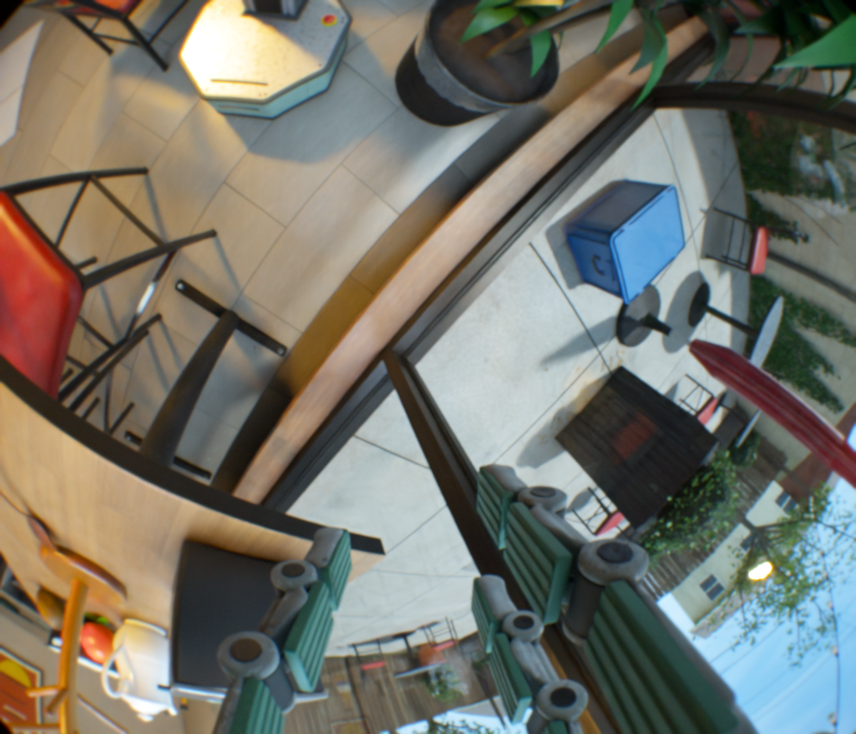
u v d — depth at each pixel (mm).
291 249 1022
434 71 552
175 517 202
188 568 190
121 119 467
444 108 742
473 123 971
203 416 1205
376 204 1044
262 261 1004
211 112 638
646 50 252
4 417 84
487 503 103
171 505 195
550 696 50
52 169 377
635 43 820
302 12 410
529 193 897
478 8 309
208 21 312
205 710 658
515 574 70
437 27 469
